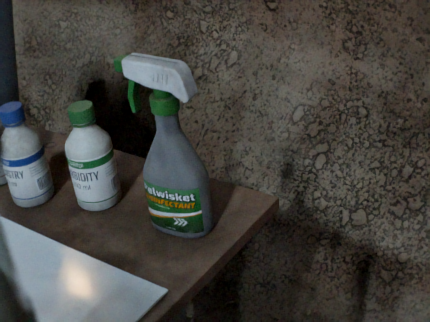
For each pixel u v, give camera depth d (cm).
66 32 188.0
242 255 151.6
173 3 161.9
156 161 77.0
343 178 136.6
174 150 75.3
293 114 142.4
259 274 149.2
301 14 136.2
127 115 172.3
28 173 87.0
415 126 125.9
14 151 85.1
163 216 80.2
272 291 147.1
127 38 174.8
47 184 89.9
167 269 76.2
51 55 192.4
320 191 140.4
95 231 83.9
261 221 84.0
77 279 75.5
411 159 126.7
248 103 149.8
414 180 126.7
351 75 132.9
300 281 144.3
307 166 140.6
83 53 183.3
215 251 78.3
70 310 71.0
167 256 78.3
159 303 71.4
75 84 184.9
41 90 195.2
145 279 75.1
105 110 177.4
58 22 189.5
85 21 183.1
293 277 144.7
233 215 84.1
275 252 146.6
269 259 147.6
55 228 85.3
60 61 189.7
